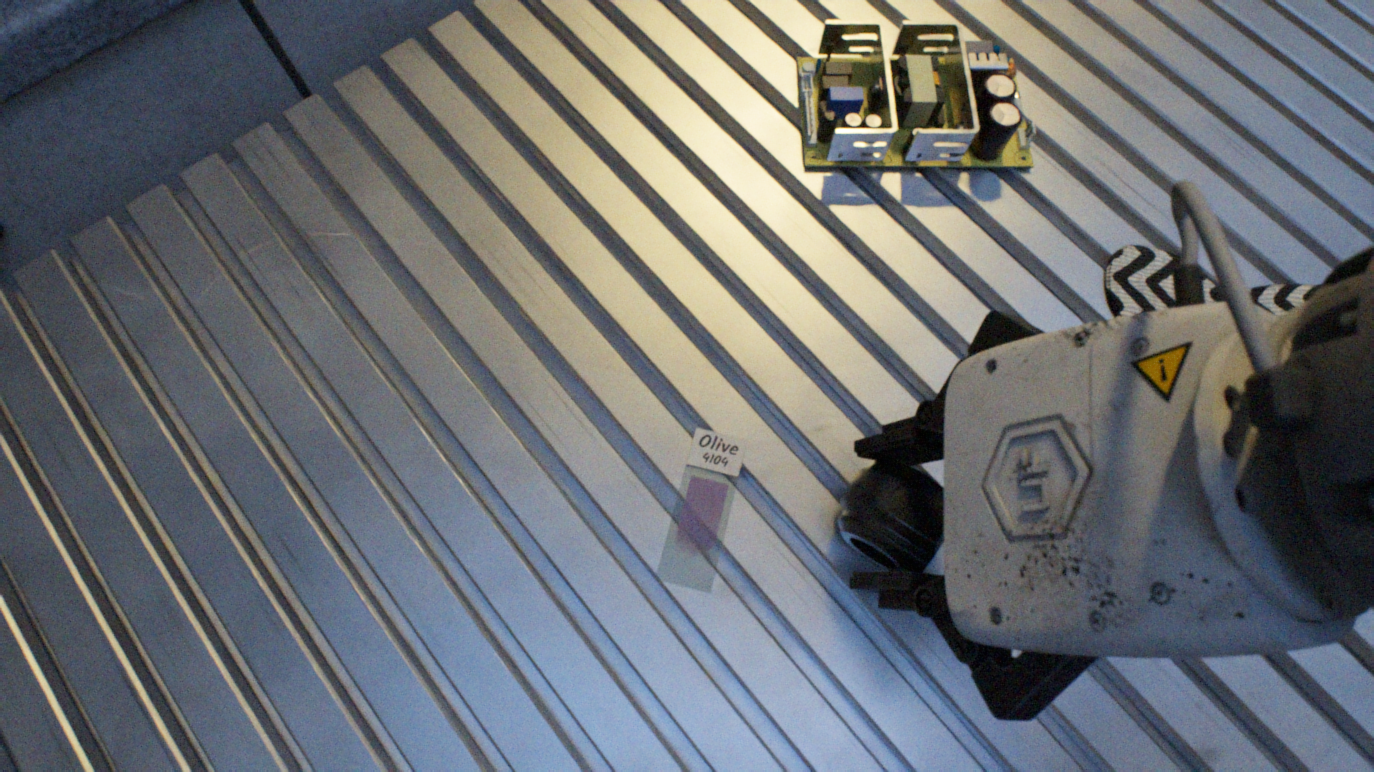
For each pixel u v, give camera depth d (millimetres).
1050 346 240
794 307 401
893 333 396
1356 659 345
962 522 256
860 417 393
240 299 400
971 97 407
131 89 527
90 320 395
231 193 422
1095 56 458
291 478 378
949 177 428
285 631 345
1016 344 254
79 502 364
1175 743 338
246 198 421
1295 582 176
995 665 259
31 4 435
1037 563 226
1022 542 232
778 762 329
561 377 399
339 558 357
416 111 455
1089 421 219
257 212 418
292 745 340
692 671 341
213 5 520
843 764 328
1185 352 199
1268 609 177
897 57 456
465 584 364
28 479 370
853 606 362
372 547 358
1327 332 157
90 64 497
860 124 405
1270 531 176
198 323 408
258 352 390
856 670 341
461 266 408
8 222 541
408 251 410
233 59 559
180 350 390
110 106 526
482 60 453
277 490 366
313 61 604
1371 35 466
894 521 318
